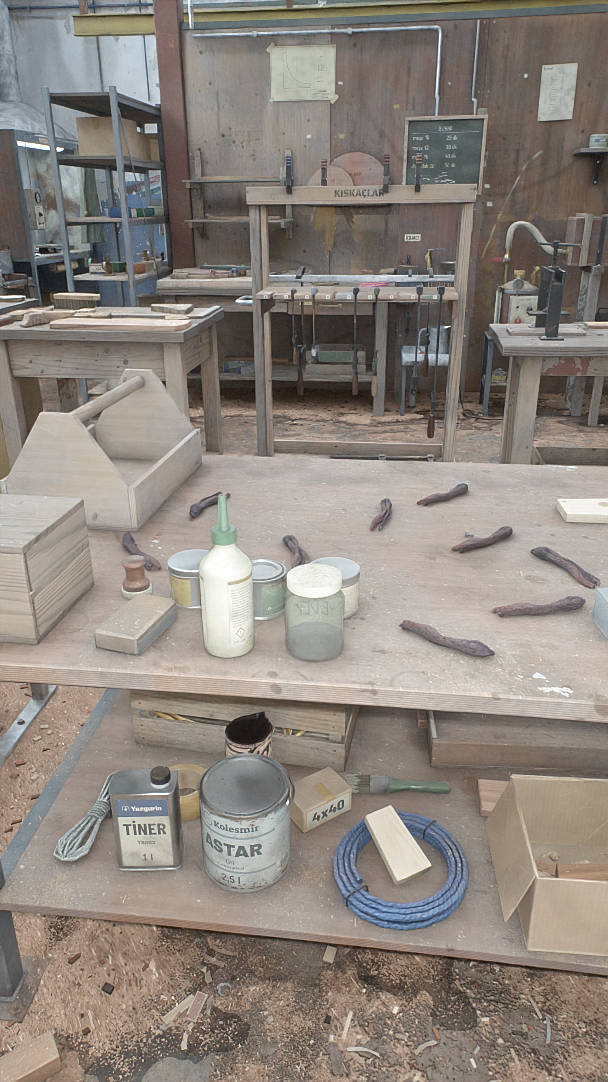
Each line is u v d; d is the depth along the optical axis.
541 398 5.521
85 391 5.146
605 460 3.497
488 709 0.942
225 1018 1.355
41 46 7.847
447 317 5.465
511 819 1.285
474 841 1.405
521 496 1.558
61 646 1.044
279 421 5.024
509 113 4.930
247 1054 1.300
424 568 1.256
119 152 4.532
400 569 1.253
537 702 0.929
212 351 3.563
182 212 5.382
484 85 4.890
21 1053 1.271
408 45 4.855
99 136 4.768
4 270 6.897
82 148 4.817
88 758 1.622
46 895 1.306
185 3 7.050
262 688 0.972
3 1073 1.244
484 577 1.224
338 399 5.515
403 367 4.965
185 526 1.428
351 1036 1.325
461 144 4.725
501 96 4.899
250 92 5.065
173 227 5.429
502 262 5.278
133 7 7.609
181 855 1.361
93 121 4.741
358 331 5.581
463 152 4.741
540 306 3.264
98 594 1.182
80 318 3.138
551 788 1.344
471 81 4.887
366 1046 1.310
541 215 5.136
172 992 1.396
